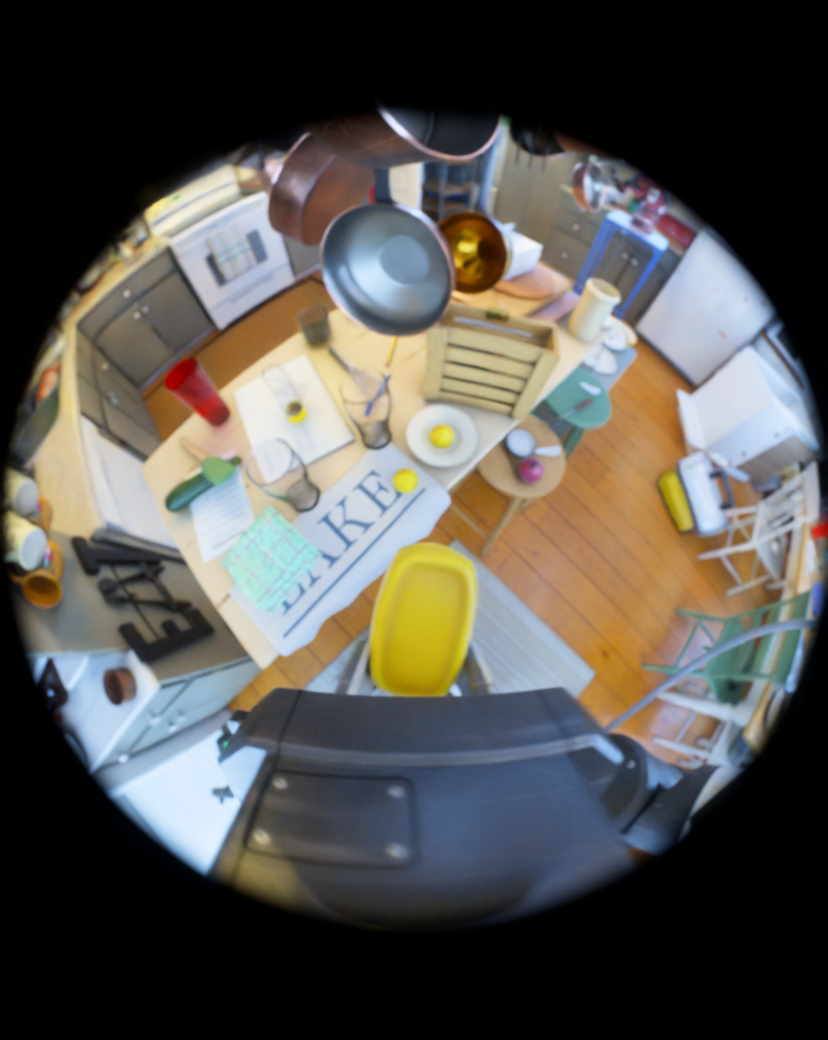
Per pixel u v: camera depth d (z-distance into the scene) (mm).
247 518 541
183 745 771
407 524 537
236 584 503
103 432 833
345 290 360
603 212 1333
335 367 646
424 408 617
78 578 405
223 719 1091
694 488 1290
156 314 1339
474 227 286
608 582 1415
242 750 55
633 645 1324
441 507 566
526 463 831
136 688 412
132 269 945
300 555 507
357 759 56
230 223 1143
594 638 1335
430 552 119
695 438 1517
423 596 116
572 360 680
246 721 69
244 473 567
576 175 205
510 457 903
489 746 59
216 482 493
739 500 1594
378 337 676
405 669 114
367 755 57
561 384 999
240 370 1735
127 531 666
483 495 1527
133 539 685
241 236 1275
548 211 1732
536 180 1510
